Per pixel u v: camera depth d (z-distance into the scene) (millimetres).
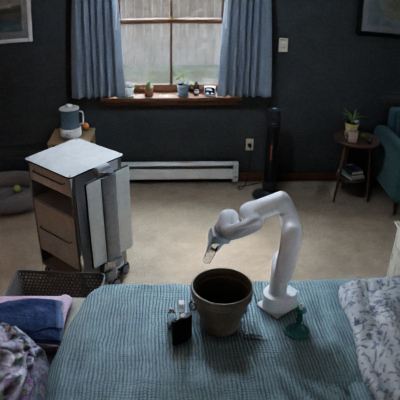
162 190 4755
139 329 2184
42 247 3482
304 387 1904
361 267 3735
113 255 3292
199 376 1945
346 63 4457
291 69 4468
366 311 2255
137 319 2242
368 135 4491
